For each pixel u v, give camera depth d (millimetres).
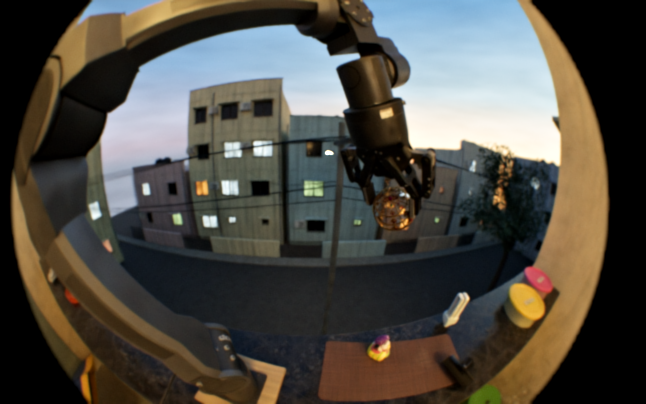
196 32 68
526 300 182
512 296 225
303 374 221
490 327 213
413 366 205
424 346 244
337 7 92
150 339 72
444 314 287
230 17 70
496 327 202
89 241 57
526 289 217
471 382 101
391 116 156
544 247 270
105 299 51
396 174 201
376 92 150
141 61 57
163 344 79
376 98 154
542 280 196
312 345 287
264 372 209
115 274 72
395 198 244
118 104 69
